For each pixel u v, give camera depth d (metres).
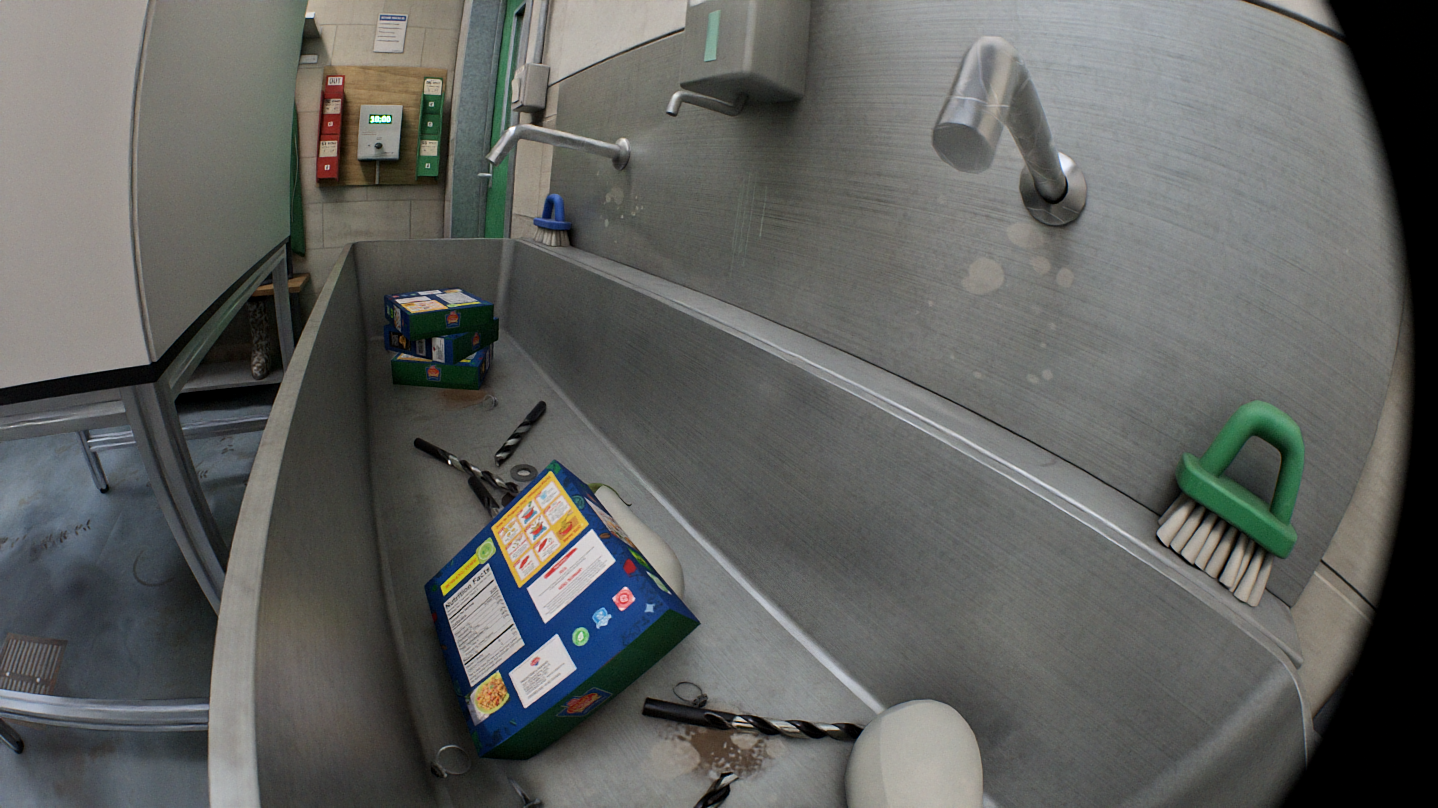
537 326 0.729
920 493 0.221
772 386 0.326
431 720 0.199
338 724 0.098
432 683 0.223
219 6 0.299
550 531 0.244
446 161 2.054
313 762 0.069
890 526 0.236
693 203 0.490
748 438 0.345
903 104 0.258
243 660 0.067
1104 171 0.143
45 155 0.144
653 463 0.454
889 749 0.142
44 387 0.200
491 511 0.376
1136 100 0.108
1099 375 0.165
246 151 0.578
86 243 0.201
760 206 0.405
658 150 0.535
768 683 0.244
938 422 0.228
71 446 1.039
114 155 0.194
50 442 0.990
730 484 0.360
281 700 0.072
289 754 0.061
